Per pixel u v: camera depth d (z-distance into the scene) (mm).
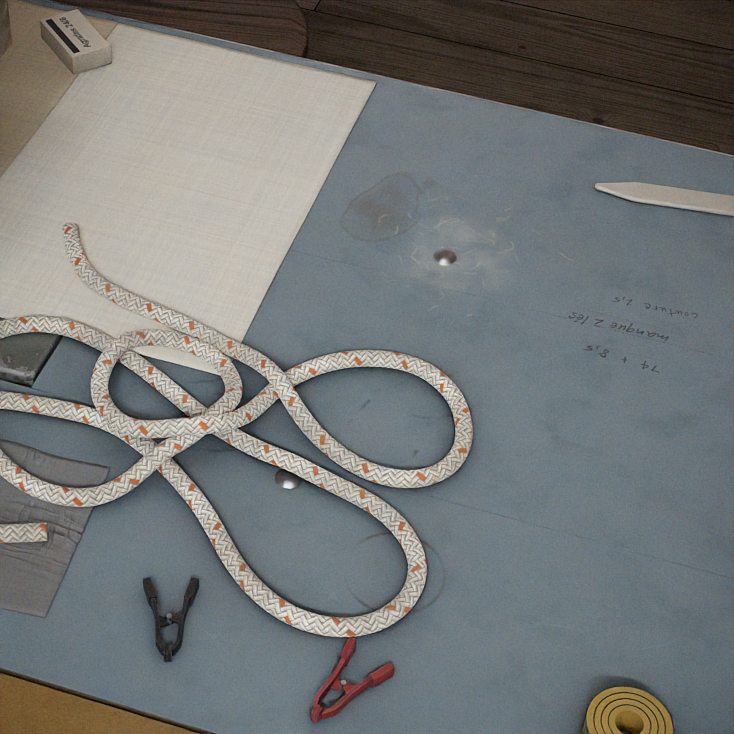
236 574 954
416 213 1210
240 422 1026
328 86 1315
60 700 899
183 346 1085
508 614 957
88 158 1233
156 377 1061
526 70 2758
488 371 1098
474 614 955
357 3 2874
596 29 2858
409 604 946
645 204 1232
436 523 1002
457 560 983
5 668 911
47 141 1245
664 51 2821
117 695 903
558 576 978
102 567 964
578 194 1236
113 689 906
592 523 1009
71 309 1116
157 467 1001
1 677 907
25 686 904
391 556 982
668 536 1005
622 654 941
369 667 925
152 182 1217
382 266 1166
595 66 2778
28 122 1258
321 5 2863
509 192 1234
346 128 1277
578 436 1060
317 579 967
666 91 2737
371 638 939
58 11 1368
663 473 1041
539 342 1120
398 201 1219
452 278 1161
